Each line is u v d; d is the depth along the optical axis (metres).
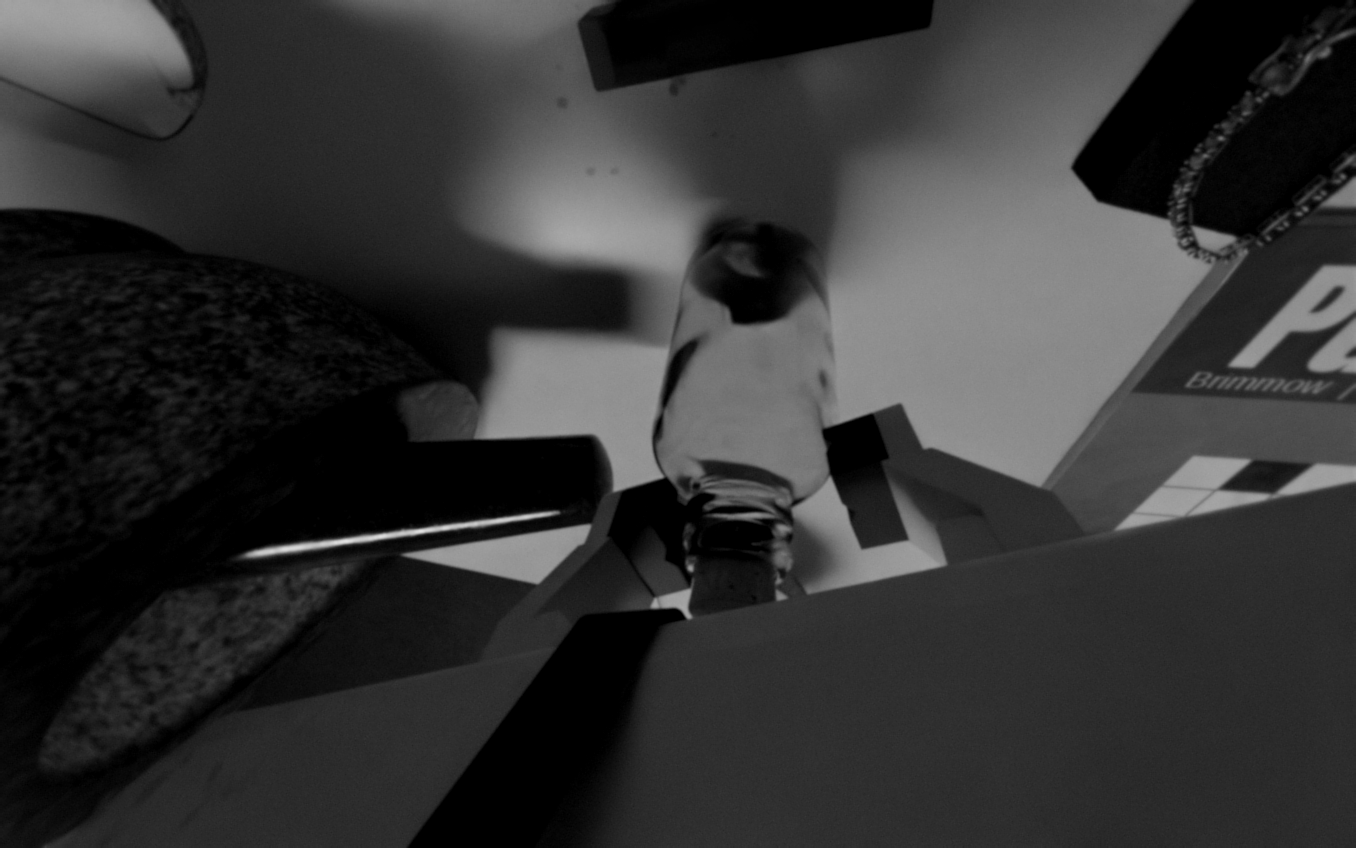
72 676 0.097
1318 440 0.167
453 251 0.165
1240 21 0.090
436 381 0.145
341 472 0.141
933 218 0.138
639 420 0.213
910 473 0.078
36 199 0.172
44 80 0.113
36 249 0.125
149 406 0.098
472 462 0.142
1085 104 0.115
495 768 0.051
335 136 0.143
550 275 0.167
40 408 0.092
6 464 0.087
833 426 0.098
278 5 0.122
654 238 0.153
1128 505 0.202
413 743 0.065
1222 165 0.105
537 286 0.171
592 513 0.144
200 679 0.171
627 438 0.222
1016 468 0.204
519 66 0.125
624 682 0.056
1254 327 0.142
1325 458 0.172
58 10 0.102
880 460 0.085
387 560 0.219
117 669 0.158
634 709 0.055
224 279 0.124
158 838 0.072
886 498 0.088
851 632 0.051
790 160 0.132
